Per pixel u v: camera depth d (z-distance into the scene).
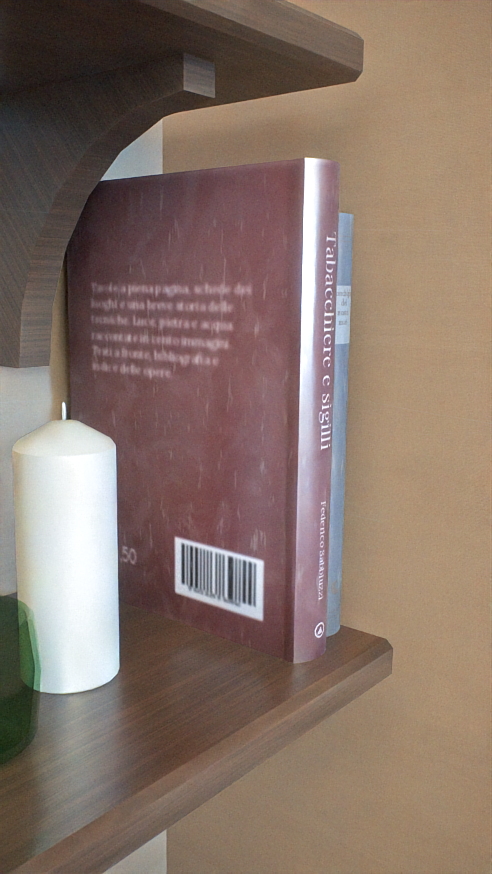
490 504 0.432
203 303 0.410
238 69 0.382
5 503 0.485
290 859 0.554
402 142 0.438
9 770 0.310
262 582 0.408
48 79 0.405
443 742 0.468
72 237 0.466
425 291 0.440
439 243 0.432
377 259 0.456
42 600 0.362
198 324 0.414
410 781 0.486
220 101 0.447
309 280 0.371
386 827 0.501
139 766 0.314
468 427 0.435
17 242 0.447
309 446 0.385
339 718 0.513
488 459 0.430
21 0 0.294
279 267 0.378
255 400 0.396
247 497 0.407
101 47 0.350
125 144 0.411
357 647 0.421
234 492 0.412
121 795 0.296
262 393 0.393
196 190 0.403
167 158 0.546
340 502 0.427
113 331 0.454
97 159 0.413
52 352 0.498
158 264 0.426
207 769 0.320
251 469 0.403
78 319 0.472
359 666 0.406
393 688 0.485
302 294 0.372
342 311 0.407
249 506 0.407
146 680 0.383
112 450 0.367
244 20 0.331
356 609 0.495
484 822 0.458
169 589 0.452
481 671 0.448
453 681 0.459
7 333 0.463
